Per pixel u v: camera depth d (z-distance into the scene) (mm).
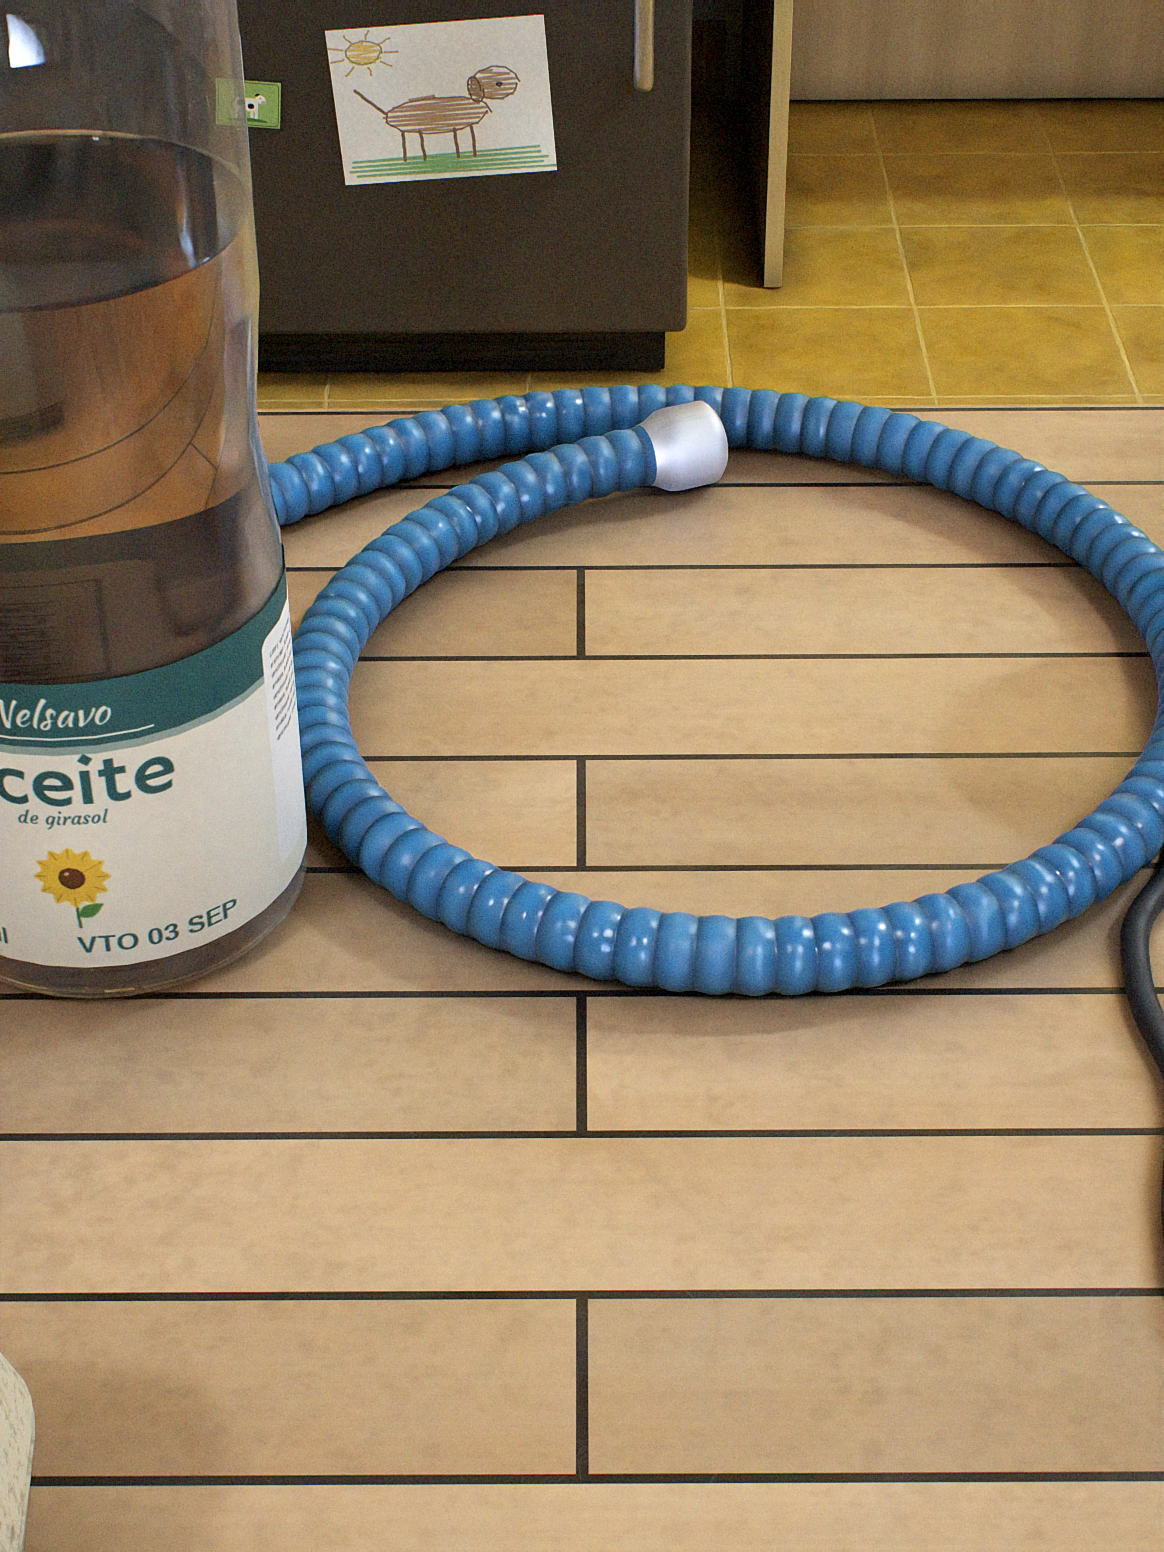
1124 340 2777
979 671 656
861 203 3055
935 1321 486
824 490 727
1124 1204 510
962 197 3066
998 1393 472
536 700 647
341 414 764
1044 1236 503
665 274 2623
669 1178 516
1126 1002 557
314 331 2660
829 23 3231
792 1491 455
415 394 2692
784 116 2766
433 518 684
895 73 3267
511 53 2493
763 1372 477
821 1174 517
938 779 620
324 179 2566
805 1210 509
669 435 712
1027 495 698
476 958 569
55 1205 511
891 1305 489
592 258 2614
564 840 602
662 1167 518
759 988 551
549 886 564
